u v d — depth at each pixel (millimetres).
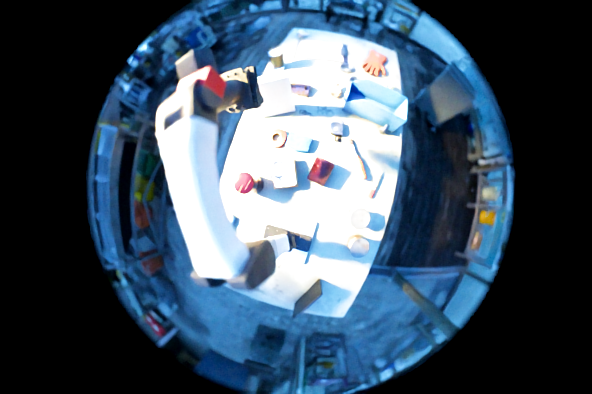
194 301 1511
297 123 617
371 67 589
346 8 1110
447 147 1358
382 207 580
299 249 575
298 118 617
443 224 1326
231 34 1672
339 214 592
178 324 1536
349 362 1280
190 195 121
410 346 972
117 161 634
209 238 127
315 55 623
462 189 1309
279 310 1428
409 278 1336
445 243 1306
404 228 1376
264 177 617
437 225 1335
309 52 626
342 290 576
